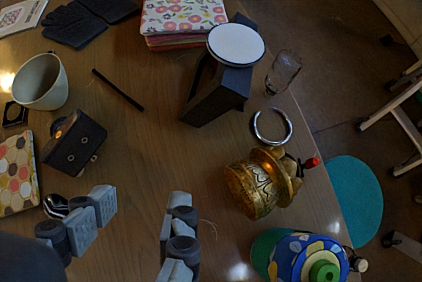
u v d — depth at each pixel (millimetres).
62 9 406
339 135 1211
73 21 389
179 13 347
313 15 1631
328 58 1443
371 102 1339
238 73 225
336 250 162
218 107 255
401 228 1016
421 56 1613
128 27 401
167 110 339
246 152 324
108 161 301
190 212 93
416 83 835
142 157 308
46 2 426
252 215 261
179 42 367
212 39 224
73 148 253
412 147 1240
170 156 313
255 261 233
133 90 347
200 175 306
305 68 1377
